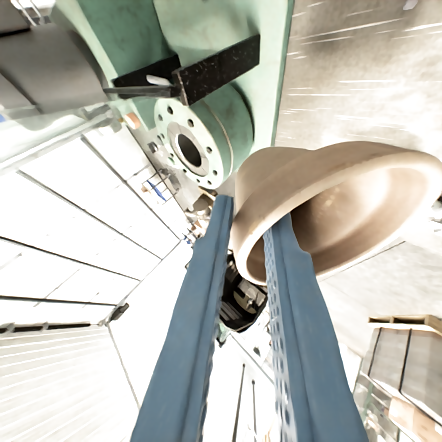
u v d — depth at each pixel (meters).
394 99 0.209
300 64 0.247
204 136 0.287
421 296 1.378
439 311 1.362
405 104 0.206
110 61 0.303
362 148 0.057
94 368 4.438
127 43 0.309
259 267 0.119
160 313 9.290
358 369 3.945
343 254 0.117
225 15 0.248
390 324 1.817
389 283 1.526
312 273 0.051
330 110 0.263
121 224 4.512
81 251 4.002
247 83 0.299
